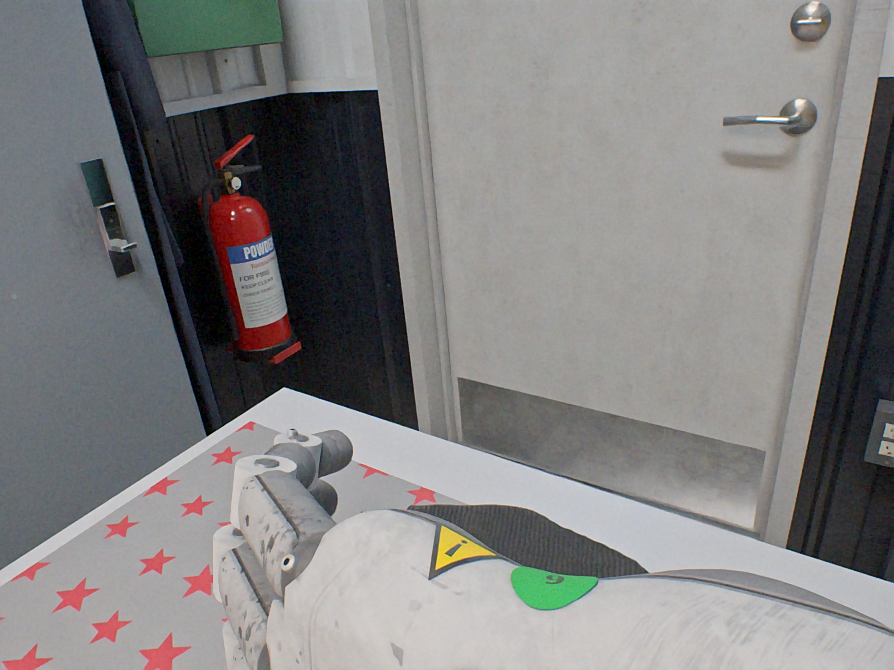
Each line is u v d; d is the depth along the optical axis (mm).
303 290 1836
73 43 773
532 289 1619
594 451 1723
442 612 83
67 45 768
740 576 80
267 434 748
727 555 529
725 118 1167
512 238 1589
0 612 535
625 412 1619
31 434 811
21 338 781
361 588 88
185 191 1469
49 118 765
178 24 1203
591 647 73
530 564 529
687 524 565
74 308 832
